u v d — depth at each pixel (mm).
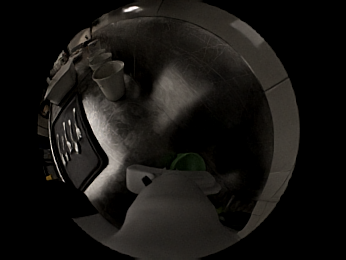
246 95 69
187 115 220
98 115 212
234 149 153
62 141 96
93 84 216
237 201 267
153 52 126
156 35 78
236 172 187
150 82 229
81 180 113
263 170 73
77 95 155
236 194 275
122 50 168
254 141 91
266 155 64
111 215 111
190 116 213
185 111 215
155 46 108
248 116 85
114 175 189
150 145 259
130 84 286
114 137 222
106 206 124
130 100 271
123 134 236
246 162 131
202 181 107
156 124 285
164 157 265
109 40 125
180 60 111
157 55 129
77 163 127
